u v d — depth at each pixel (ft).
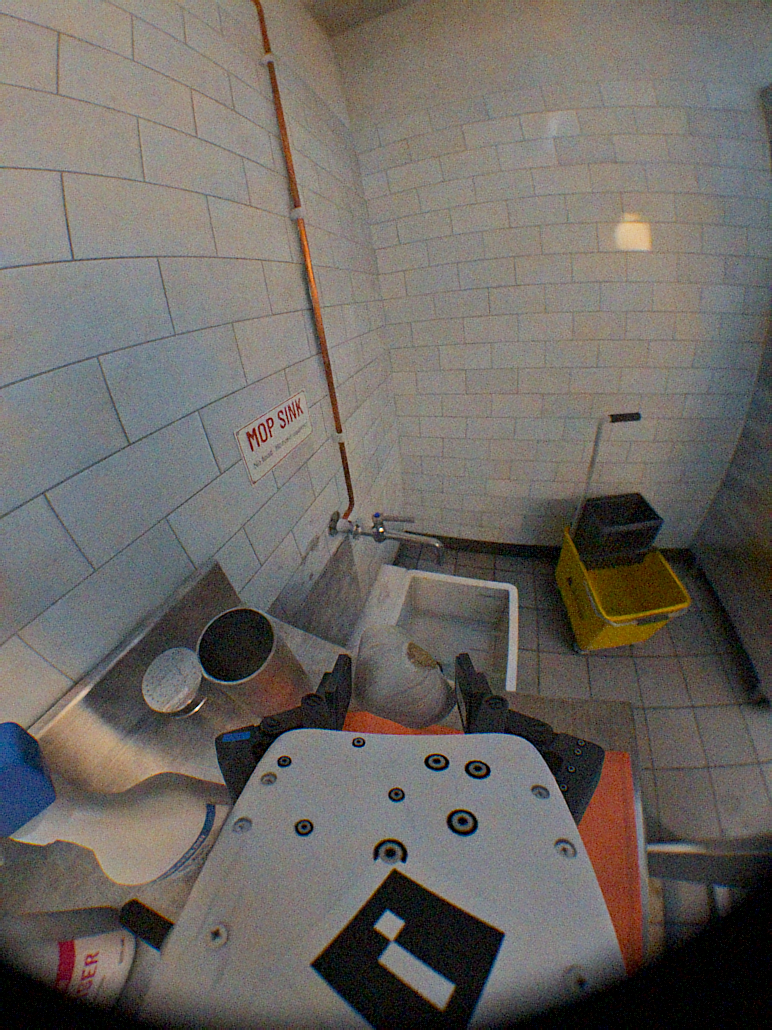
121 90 0.597
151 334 0.919
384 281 3.313
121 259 0.781
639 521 2.279
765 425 1.255
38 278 0.553
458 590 2.910
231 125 1.120
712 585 1.628
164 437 0.978
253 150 1.295
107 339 0.772
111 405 0.794
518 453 3.306
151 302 0.908
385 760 0.176
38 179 0.480
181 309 1.028
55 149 0.491
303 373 1.839
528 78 1.578
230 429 1.285
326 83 2.073
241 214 1.277
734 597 1.239
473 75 1.805
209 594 1.024
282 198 1.573
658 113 1.088
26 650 0.435
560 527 3.324
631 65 0.976
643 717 1.139
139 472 0.879
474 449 3.588
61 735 0.379
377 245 3.166
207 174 1.051
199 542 1.094
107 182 0.674
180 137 0.882
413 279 3.146
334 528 2.131
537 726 0.197
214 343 1.192
